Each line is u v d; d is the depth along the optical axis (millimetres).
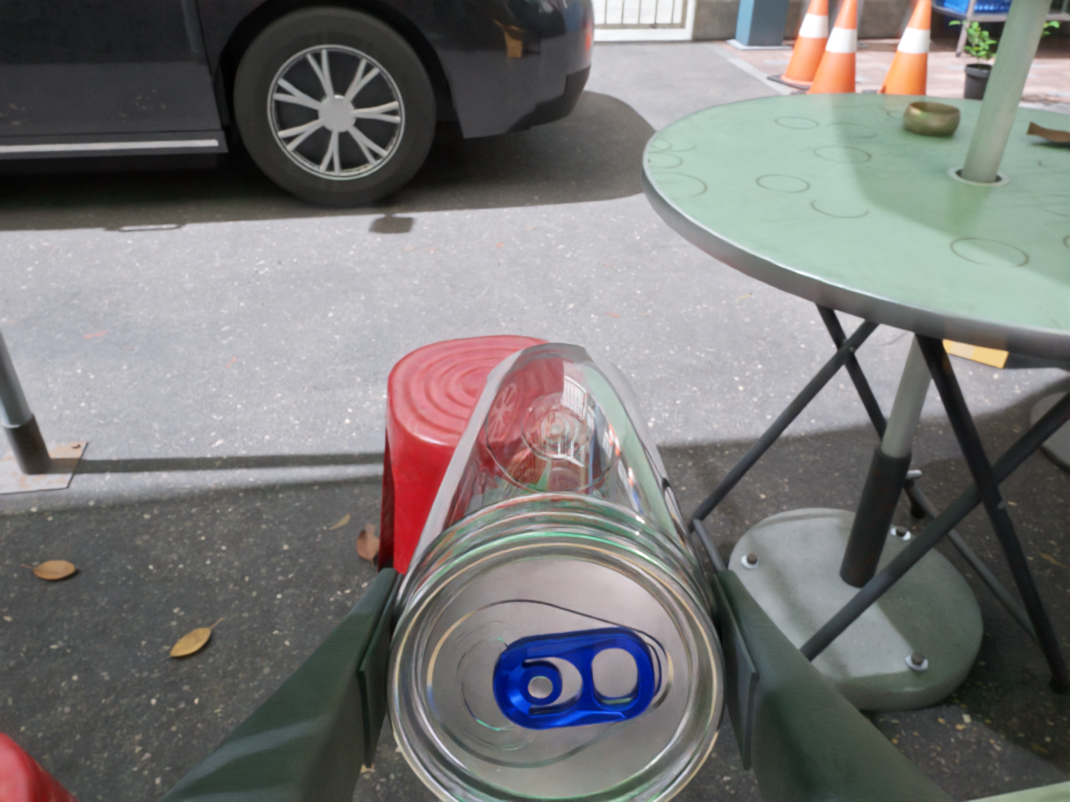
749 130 1152
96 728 1192
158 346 2075
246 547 1501
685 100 4196
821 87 4181
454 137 3584
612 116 3918
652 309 2305
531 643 135
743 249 813
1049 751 1198
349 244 2621
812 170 1016
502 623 136
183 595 1403
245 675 1273
